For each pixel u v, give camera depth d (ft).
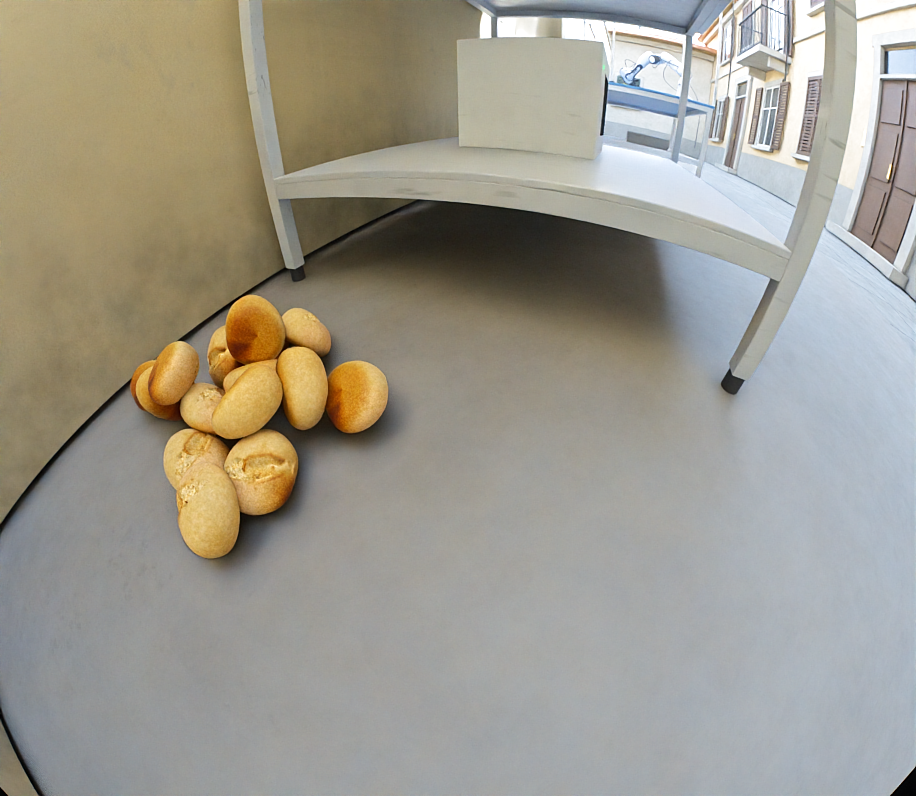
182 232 1.602
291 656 0.712
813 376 1.480
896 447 0.954
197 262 1.778
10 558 0.623
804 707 0.355
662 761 0.424
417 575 0.916
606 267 2.439
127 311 1.427
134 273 1.399
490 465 1.200
